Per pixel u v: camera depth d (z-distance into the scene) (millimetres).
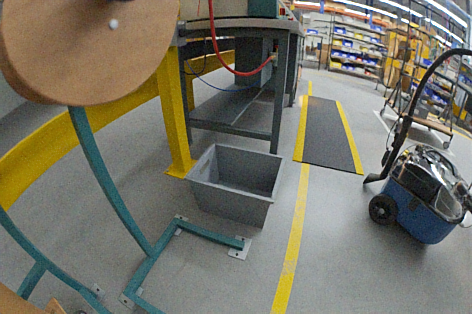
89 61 152
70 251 563
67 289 409
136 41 210
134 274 538
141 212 825
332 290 535
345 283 550
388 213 707
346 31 3627
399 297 432
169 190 961
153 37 237
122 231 721
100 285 486
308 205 893
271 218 835
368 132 1575
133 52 212
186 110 1202
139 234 527
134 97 1048
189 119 1241
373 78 4398
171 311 473
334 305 484
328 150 1283
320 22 5146
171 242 711
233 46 1714
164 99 836
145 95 1129
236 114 1276
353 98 2475
